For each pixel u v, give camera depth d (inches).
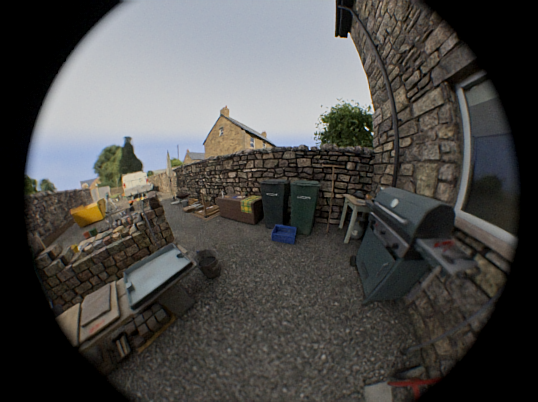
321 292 31.62
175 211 110.81
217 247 59.25
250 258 52.74
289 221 95.21
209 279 36.47
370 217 34.04
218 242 64.21
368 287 22.63
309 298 29.94
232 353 10.65
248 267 46.67
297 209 70.00
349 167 69.24
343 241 61.86
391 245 18.63
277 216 77.60
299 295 31.79
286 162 88.37
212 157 121.13
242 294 32.31
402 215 16.94
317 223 89.27
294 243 65.09
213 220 94.95
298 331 18.25
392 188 26.64
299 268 45.71
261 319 22.92
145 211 38.62
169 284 17.23
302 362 8.51
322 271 41.95
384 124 38.79
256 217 89.60
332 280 36.18
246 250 58.93
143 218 35.61
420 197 13.53
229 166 111.94
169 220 86.44
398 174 35.17
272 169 93.79
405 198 17.90
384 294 17.02
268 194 74.32
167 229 48.67
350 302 24.08
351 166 68.44
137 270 15.61
